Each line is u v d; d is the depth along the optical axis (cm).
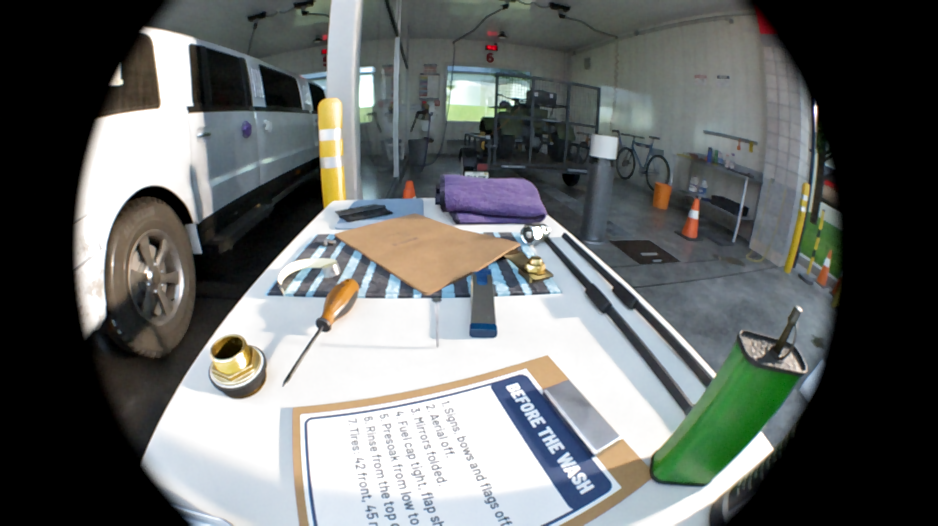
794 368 8.4
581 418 20.9
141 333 78.3
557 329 34.3
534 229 55.5
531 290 41.9
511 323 35.5
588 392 25.1
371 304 38.4
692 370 25.4
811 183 170.0
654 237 287.4
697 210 278.3
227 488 12.6
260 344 29.0
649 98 493.9
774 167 212.6
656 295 179.3
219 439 16.5
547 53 805.1
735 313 150.2
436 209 79.0
